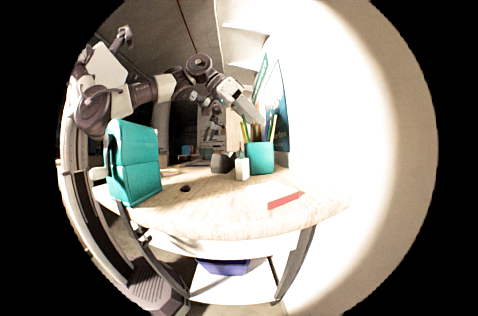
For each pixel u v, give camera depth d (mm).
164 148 3898
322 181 195
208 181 254
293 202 133
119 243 310
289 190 150
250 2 206
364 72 74
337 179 160
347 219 116
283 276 185
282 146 435
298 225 105
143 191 116
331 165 179
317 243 174
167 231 90
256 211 121
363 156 105
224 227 97
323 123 198
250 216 111
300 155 302
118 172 81
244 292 235
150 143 147
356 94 103
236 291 241
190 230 93
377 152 80
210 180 263
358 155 115
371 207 76
